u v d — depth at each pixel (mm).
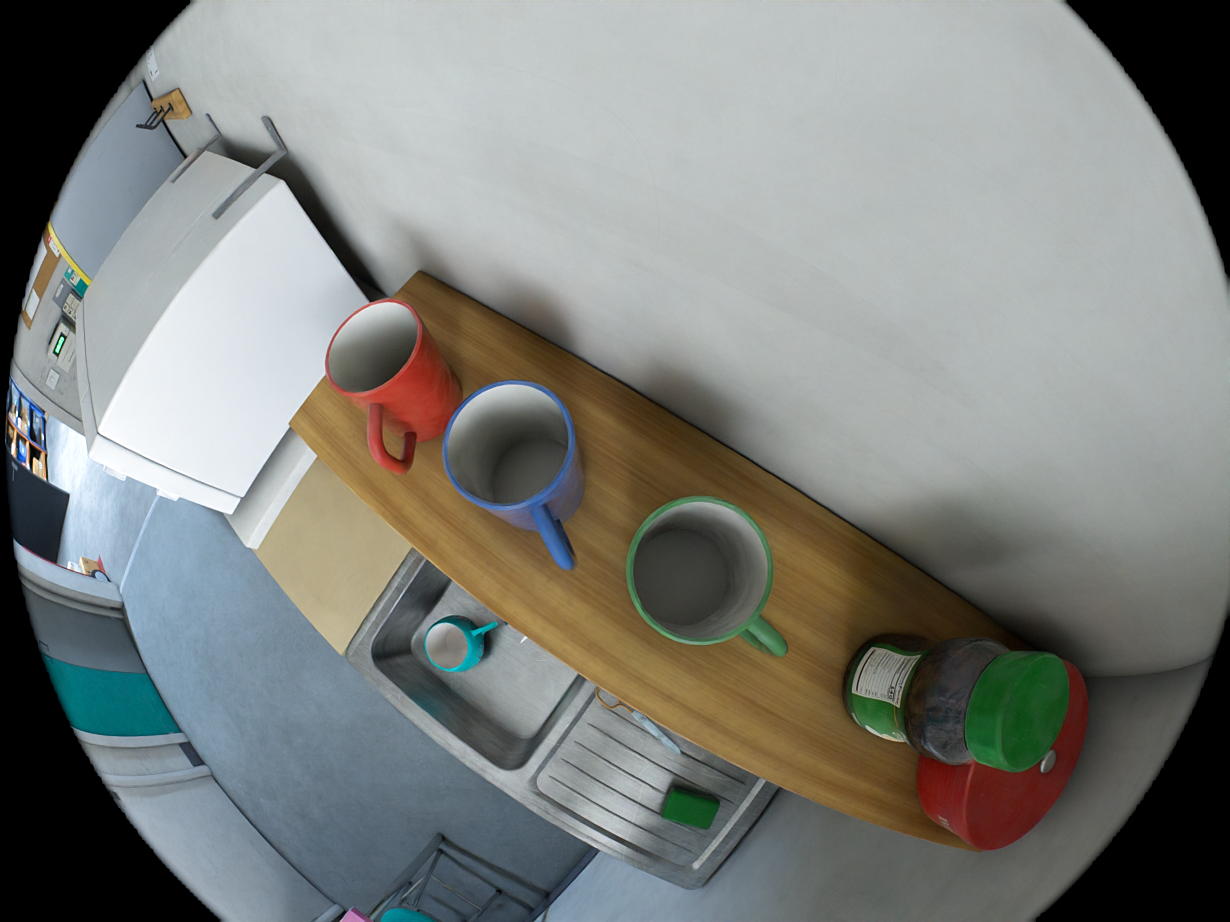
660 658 297
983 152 81
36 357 550
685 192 166
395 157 252
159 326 258
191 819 796
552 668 899
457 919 1121
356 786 1333
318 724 1417
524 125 176
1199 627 85
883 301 152
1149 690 148
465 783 1383
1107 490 127
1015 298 110
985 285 115
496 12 119
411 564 812
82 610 1046
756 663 295
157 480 316
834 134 109
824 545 324
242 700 1407
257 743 1340
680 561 315
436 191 267
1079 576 179
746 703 285
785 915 380
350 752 1388
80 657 791
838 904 327
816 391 228
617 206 196
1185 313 52
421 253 378
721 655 298
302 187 399
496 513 253
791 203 142
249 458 446
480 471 306
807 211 141
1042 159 68
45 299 507
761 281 186
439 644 869
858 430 231
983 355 137
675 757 704
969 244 108
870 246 136
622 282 249
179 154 615
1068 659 256
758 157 133
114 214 499
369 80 185
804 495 338
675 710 284
